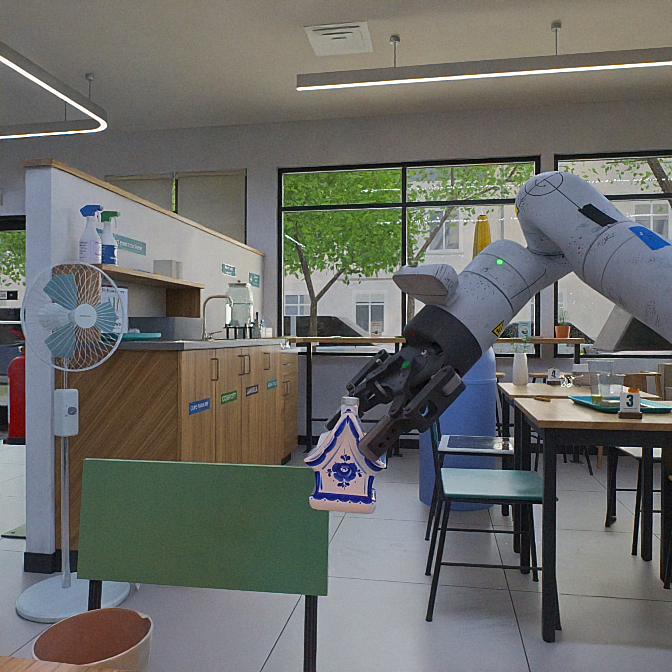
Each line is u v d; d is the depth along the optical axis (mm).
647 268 473
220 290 4345
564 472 4288
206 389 2626
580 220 546
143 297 3223
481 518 3220
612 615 2105
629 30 3720
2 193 5884
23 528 2991
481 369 3375
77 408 2261
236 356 3008
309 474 862
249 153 5429
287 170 5432
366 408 596
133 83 4545
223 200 5492
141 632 761
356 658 1827
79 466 2456
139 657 689
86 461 914
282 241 5448
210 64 4223
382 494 3700
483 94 4745
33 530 2473
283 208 5439
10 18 3590
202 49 3998
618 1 3394
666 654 1844
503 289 560
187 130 5537
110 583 2299
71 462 2462
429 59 4139
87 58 4125
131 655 676
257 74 4388
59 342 2249
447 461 3376
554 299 5017
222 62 4192
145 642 699
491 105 4974
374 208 5301
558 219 560
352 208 5325
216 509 877
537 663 1798
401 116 5179
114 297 2587
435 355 543
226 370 2869
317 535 852
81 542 901
